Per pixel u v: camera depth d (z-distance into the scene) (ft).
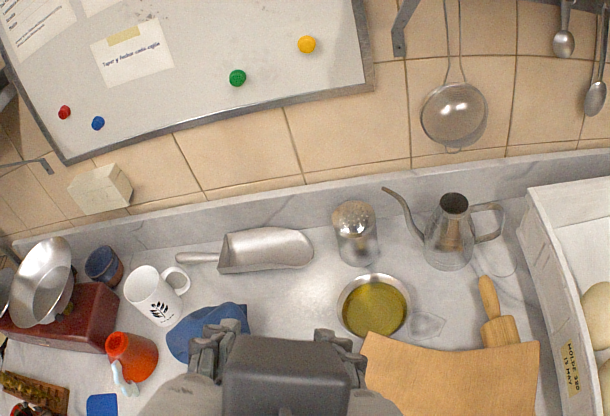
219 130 1.985
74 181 2.123
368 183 2.119
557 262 1.463
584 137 1.911
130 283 2.069
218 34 1.525
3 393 1.909
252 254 2.352
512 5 1.336
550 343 1.507
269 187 2.322
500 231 1.857
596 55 1.421
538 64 1.573
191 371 0.462
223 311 1.913
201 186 2.306
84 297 2.058
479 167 2.012
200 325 1.846
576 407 1.126
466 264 1.978
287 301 2.108
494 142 2.020
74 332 1.887
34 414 1.545
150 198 2.379
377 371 1.659
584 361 1.111
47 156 2.033
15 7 1.141
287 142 2.060
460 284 1.925
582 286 1.628
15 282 1.828
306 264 2.156
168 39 1.518
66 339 1.884
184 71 1.664
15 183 2.199
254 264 2.301
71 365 2.050
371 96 1.829
